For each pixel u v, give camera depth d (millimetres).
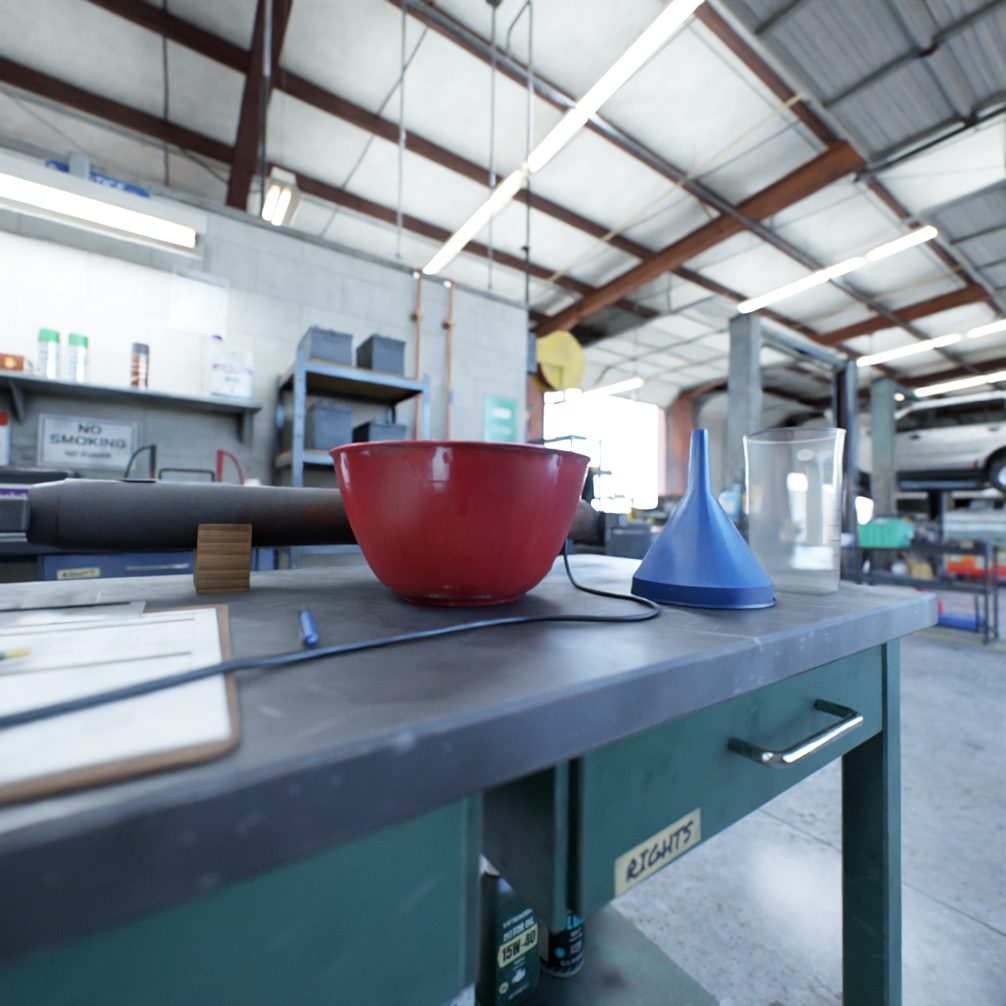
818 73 3304
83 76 4126
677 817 348
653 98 4442
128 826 152
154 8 3622
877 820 590
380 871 224
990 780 1856
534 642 347
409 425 2762
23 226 1867
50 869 142
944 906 1247
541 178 5407
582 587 581
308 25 3741
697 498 544
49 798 153
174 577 646
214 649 301
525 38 3892
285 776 178
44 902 141
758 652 365
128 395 1941
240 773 172
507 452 414
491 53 3528
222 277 2244
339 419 2141
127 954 172
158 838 156
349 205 5530
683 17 3761
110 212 1751
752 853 1433
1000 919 1209
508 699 240
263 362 2337
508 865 332
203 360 2197
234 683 248
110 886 149
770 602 501
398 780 202
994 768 1946
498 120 4623
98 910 148
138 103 4410
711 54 4059
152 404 2088
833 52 3153
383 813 199
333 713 220
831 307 8627
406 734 206
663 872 1351
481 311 3049
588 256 6906
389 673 276
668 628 397
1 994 154
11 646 300
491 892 768
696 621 425
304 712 221
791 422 14813
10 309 1844
